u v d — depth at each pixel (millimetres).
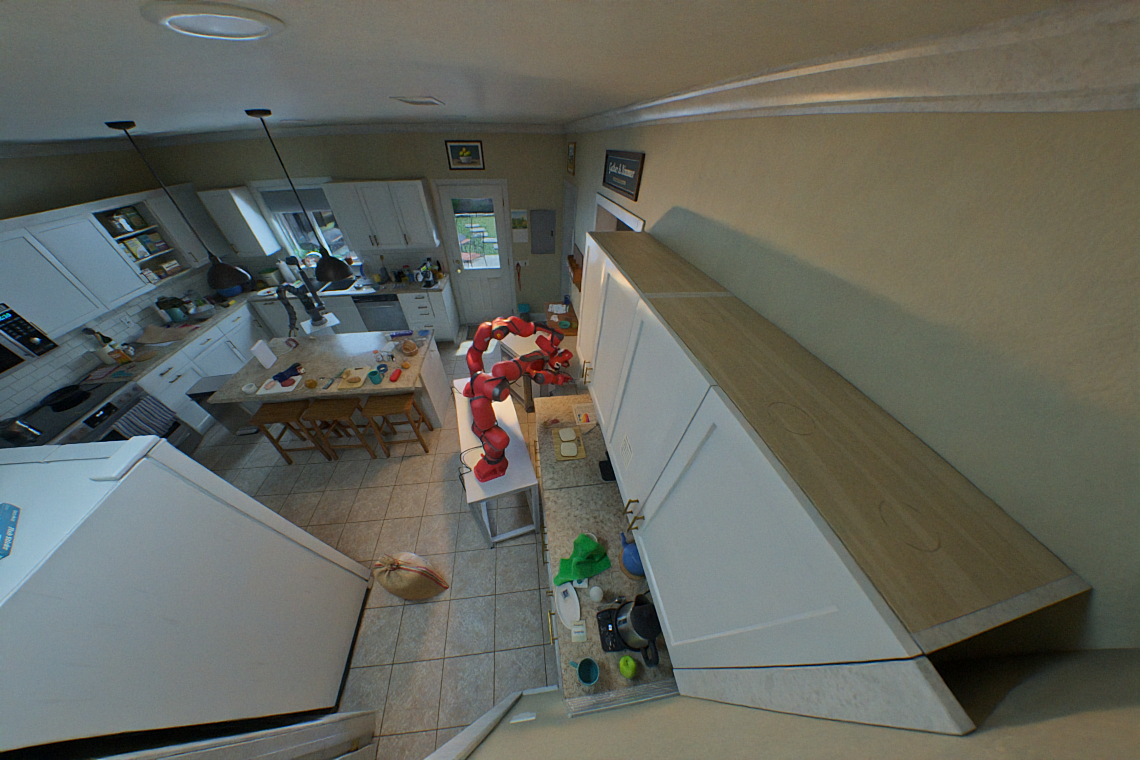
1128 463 257
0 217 1831
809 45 443
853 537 333
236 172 3025
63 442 1813
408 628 1826
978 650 376
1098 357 274
